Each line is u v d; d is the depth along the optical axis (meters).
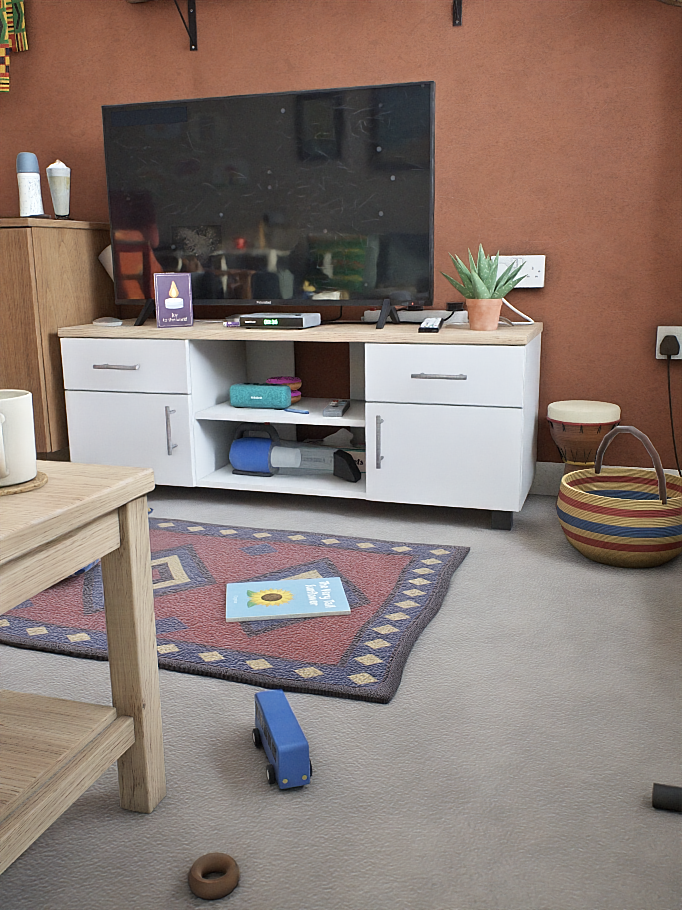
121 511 0.999
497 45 2.304
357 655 1.492
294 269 2.372
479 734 1.257
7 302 2.423
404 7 2.355
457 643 1.554
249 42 2.506
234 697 1.373
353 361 2.581
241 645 1.542
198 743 1.243
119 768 1.083
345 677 1.412
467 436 2.131
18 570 0.837
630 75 2.222
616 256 2.326
